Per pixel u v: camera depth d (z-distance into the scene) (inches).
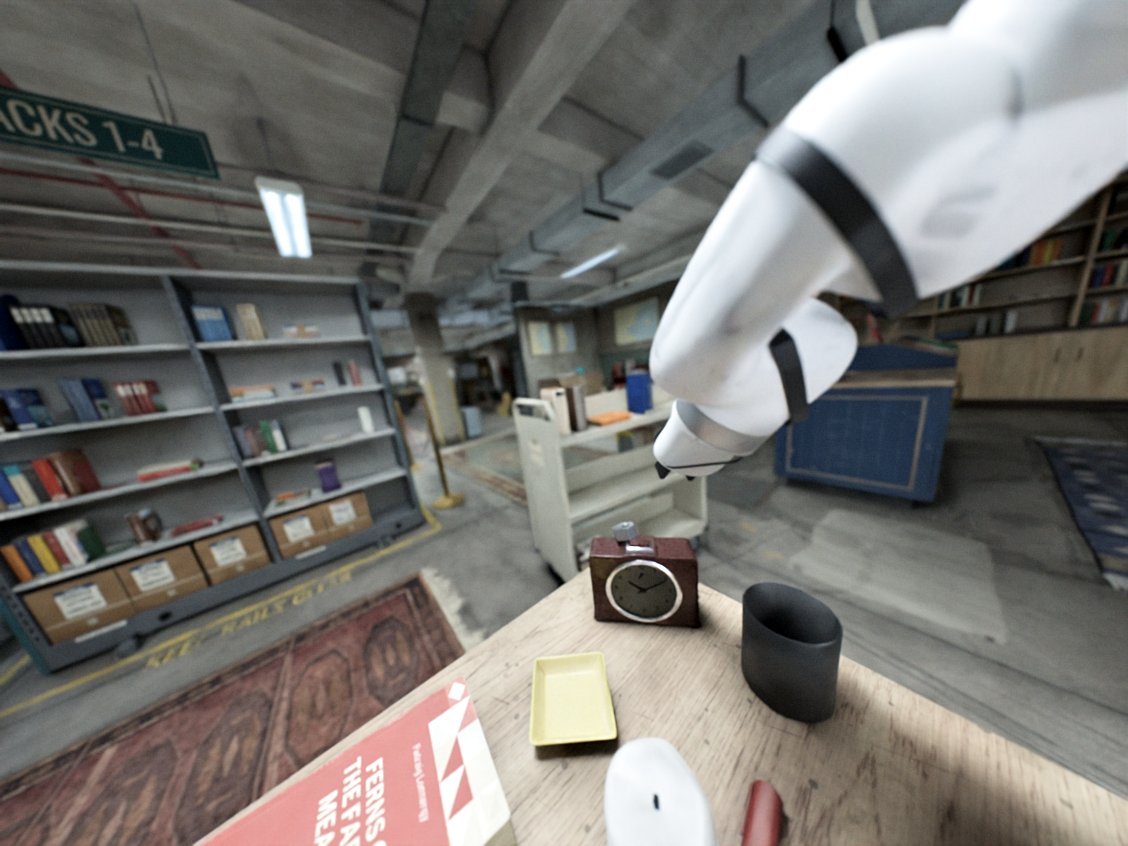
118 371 66.61
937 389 63.81
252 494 73.27
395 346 549.21
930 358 78.42
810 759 10.26
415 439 251.61
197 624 66.99
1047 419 114.52
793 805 9.32
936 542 61.18
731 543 69.38
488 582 67.57
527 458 58.99
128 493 69.25
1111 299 115.94
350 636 57.73
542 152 100.46
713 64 90.83
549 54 66.75
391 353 546.49
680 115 87.55
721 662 13.75
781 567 60.24
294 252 126.66
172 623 68.44
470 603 62.08
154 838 33.65
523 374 282.00
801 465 86.60
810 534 68.73
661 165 97.72
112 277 59.99
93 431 65.47
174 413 64.53
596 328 326.95
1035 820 8.46
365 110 90.16
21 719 50.19
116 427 67.25
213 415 76.04
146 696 51.23
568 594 19.03
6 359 53.47
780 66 69.27
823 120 4.35
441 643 53.44
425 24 57.79
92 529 63.41
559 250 160.35
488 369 517.77
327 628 60.50
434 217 129.85
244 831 9.35
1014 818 8.54
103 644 61.98
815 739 10.75
